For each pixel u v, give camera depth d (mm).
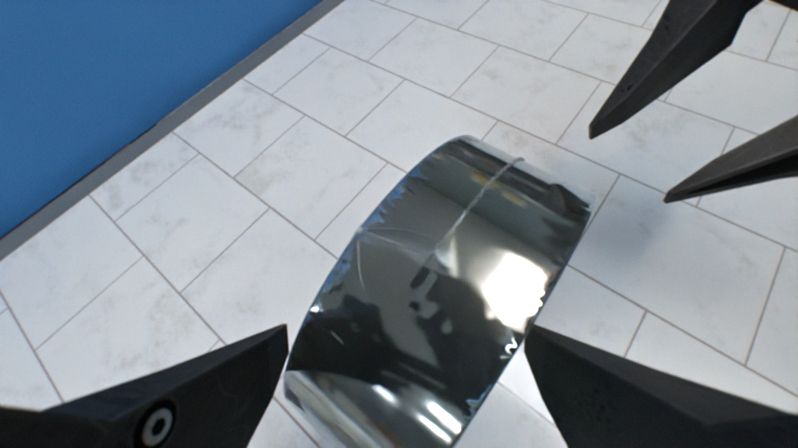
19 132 350
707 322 264
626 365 68
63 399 288
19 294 343
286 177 380
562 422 82
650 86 133
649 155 343
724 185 116
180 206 376
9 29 310
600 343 265
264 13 487
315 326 90
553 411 86
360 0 540
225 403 75
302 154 394
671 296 276
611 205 320
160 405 58
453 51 454
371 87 437
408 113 408
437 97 415
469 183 95
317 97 439
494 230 86
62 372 300
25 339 319
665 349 258
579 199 100
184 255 345
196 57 446
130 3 366
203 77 466
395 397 81
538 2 487
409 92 425
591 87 396
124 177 407
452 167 99
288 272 323
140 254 351
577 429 76
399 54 464
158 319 314
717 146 339
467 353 76
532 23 465
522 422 245
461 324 78
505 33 461
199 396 67
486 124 386
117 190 398
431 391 77
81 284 341
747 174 116
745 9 132
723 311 266
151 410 57
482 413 250
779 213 299
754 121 349
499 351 74
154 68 415
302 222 349
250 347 84
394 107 415
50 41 334
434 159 101
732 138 342
